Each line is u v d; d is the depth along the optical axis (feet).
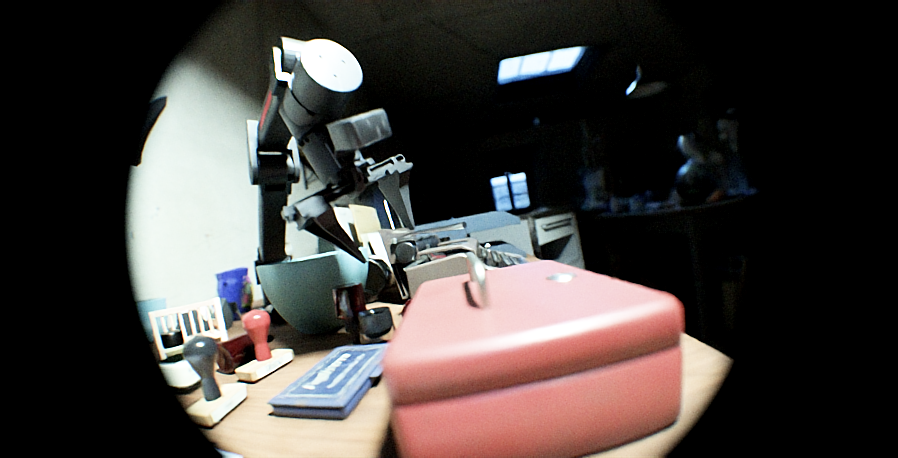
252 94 3.595
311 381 0.759
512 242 4.131
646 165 16.330
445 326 0.508
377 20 6.367
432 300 0.725
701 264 4.307
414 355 0.413
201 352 0.649
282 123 1.356
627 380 0.394
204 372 0.656
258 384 0.869
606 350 0.396
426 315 0.599
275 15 4.281
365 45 7.204
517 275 0.846
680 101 12.233
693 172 5.067
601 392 0.395
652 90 6.479
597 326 0.402
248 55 3.554
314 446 0.535
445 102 11.647
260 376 0.892
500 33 7.668
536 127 13.269
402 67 8.596
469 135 15.519
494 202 19.769
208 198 2.701
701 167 5.025
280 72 0.953
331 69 0.833
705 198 4.997
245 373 0.874
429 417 0.399
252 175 1.525
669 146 12.963
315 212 0.888
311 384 0.740
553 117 14.962
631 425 0.392
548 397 0.396
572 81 12.270
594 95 13.270
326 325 1.380
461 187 18.048
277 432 0.591
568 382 0.396
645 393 0.393
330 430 0.590
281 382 0.872
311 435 0.576
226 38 3.104
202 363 0.649
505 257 1.781
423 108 11.844
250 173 1.585
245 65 3.483
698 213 4.314
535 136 15.953
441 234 2.858
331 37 6.601
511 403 0.397
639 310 0.407
